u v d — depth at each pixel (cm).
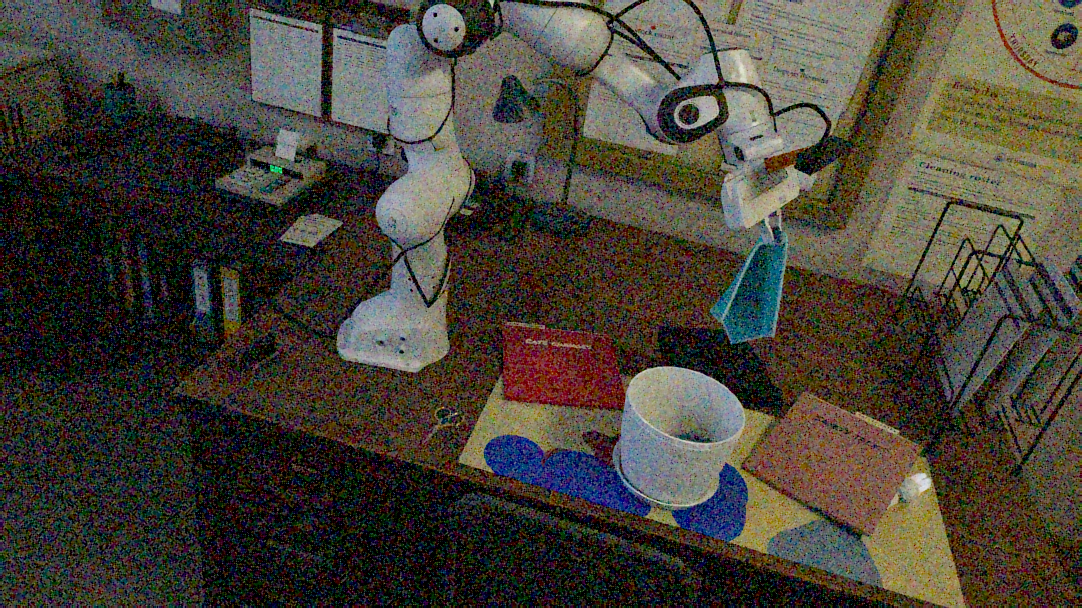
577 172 227.8
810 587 130.0
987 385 163.1
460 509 126.5
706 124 127.0
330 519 151.4
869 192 211.6
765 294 140.8
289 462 145.5
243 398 143.6
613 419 155.2
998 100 193.4
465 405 151.7
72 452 227.4
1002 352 153.2
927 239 213.8
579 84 213.8
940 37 189.9
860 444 153.8
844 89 198.4
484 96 223.1
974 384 158.4
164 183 213.1
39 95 236.7
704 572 135.4
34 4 241.6
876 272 221.9
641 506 137.0
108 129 225.2
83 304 252.1
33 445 227.3
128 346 269.1
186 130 242.9
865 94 198.5
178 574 200.5
